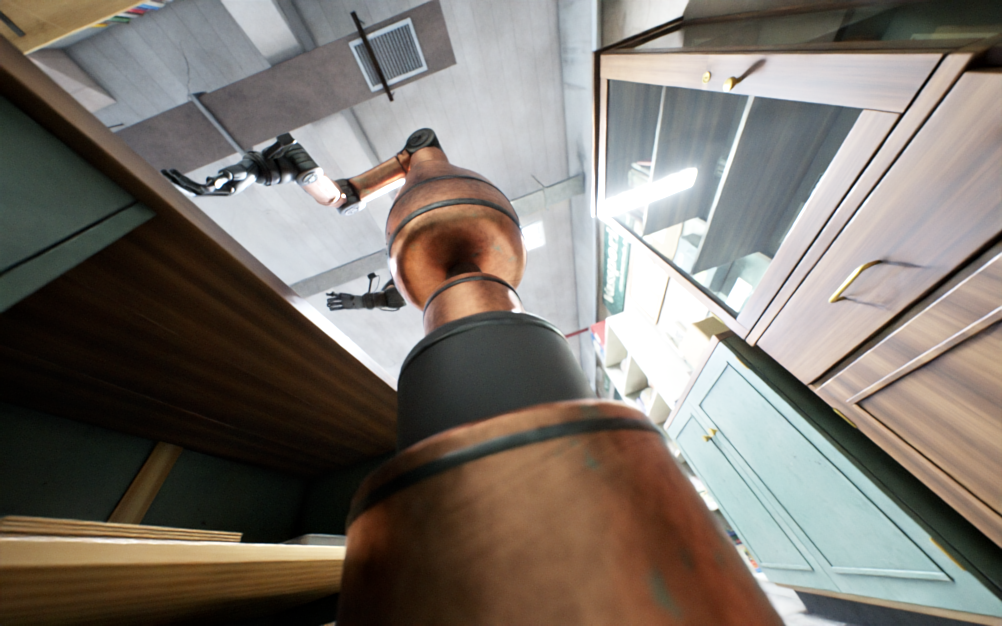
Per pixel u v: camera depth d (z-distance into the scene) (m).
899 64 0.450
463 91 2.228
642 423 0.258
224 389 0.658
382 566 0.189
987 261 0.449
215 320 0.526
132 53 1.728
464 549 0.171
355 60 1.667
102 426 0.652
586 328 4.304
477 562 0.165
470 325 0.361
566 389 0.312
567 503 0.181
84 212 0.315
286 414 0.782
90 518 0.593
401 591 0.172
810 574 0.997
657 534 0.178
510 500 0.183
